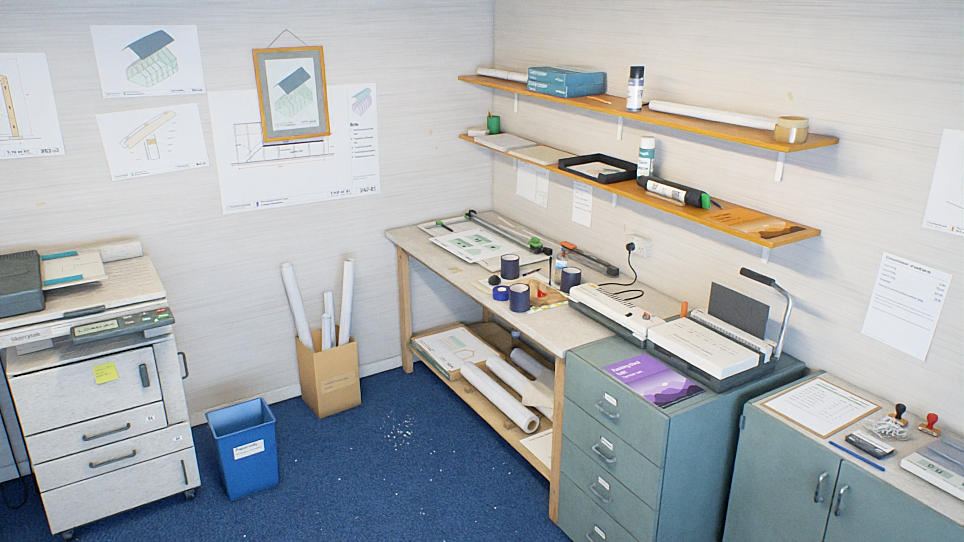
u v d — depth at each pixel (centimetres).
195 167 335.9
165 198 334.0
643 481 243.5
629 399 241.2
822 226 245.5
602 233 348.0
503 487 331.7
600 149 337.0
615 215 337.1
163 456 305.8
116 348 283.0
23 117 295.0
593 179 305.7
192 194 339.7
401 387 413.0
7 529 307.9
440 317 441.0
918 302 222.4
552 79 318.4
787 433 223.1
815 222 247.4
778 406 233.1
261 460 323.7
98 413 285.3
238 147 343.6
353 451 357.0
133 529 307.2
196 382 371.5
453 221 404.4
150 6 305.8
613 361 261.1
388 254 406.8
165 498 314.8
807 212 249.3
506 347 416.5
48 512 288.0
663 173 304.8
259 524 309.5
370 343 420.1
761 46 252.1
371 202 390.4
